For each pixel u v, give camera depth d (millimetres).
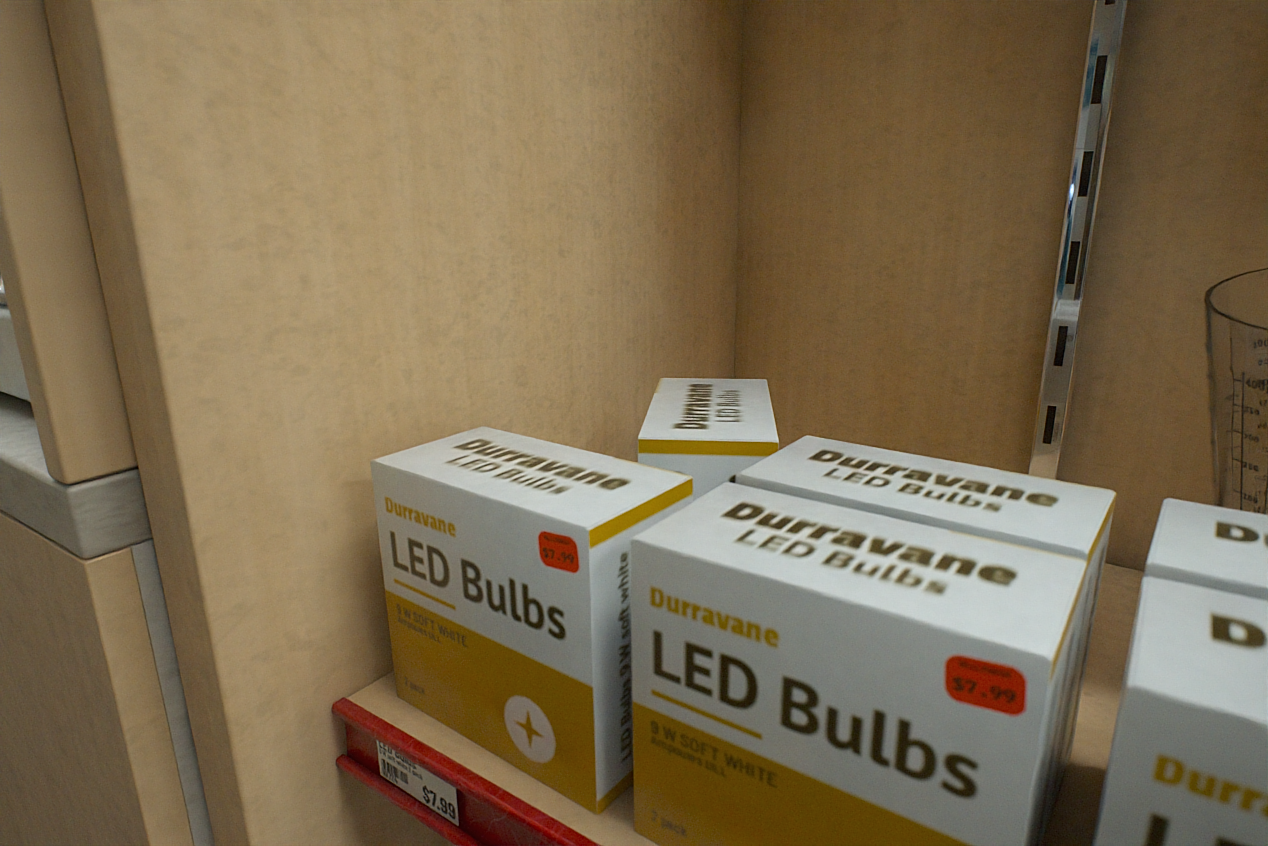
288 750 354
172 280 284
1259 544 246
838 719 228
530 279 433
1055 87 467
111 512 322
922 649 207
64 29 271
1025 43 470
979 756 205
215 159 289
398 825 417
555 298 452
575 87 438
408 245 364
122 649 334
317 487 345
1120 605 444
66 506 312
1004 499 285
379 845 408
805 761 238
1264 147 418
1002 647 195
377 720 356
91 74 263
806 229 577
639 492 297
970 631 201
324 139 322
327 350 339
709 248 580
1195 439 467
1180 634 198
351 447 356
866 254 556
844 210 557
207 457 304
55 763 423
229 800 348
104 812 388
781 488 304
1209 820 175
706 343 598
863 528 262
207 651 322
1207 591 218
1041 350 505
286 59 304
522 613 299
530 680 305
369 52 333
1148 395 476
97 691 347
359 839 396
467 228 391
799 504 283
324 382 340
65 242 294
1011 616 207
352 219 338
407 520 332
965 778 209
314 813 371
